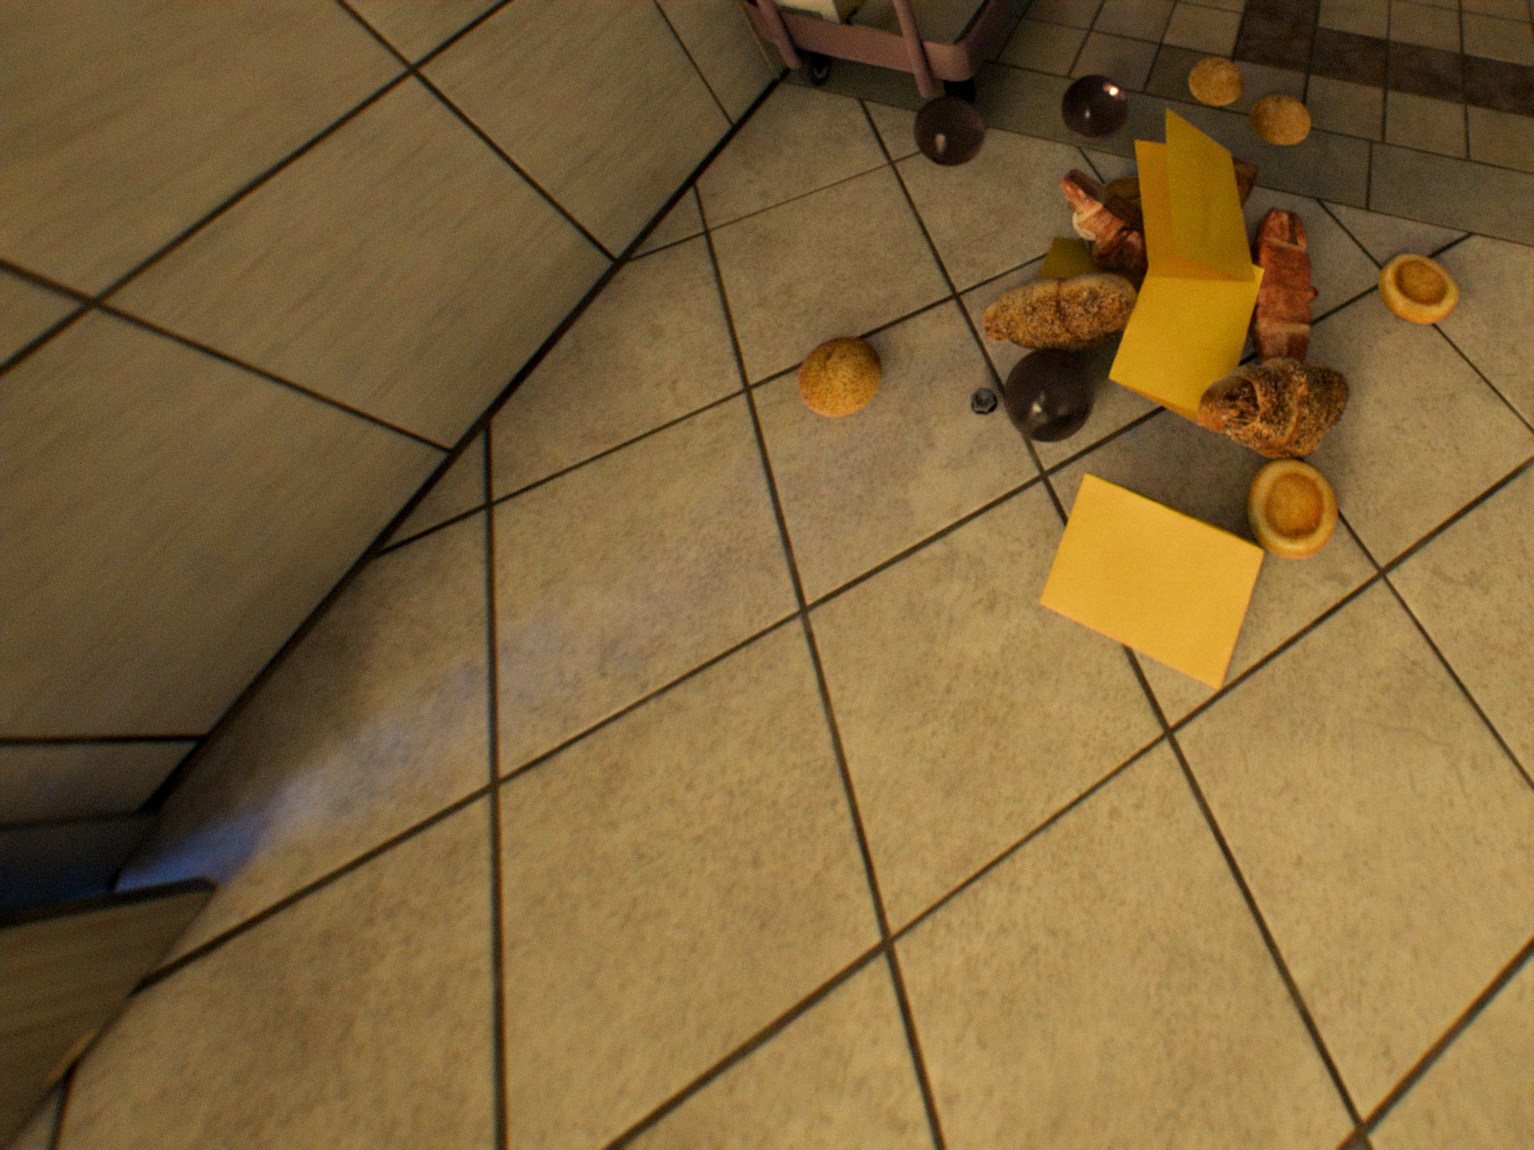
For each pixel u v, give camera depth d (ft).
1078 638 1.673
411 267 1.682
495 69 1.768
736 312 2.184
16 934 1.104
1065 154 2.633
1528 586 1.770
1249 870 1.430
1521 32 3.172
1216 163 2.152
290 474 1.541
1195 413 2.012
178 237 1.296
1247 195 2.396
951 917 1.377
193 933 1.334
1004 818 1.469
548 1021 1.279
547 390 2.012
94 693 1.320
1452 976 1.347
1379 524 1.851
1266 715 1.590
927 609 1.701
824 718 1.564
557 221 2.027
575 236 2.095
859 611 1.694
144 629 1.367
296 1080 1.229
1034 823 1.466
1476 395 2.084
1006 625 1.685
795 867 1.414
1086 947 1.356
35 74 1.102
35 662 1.239
